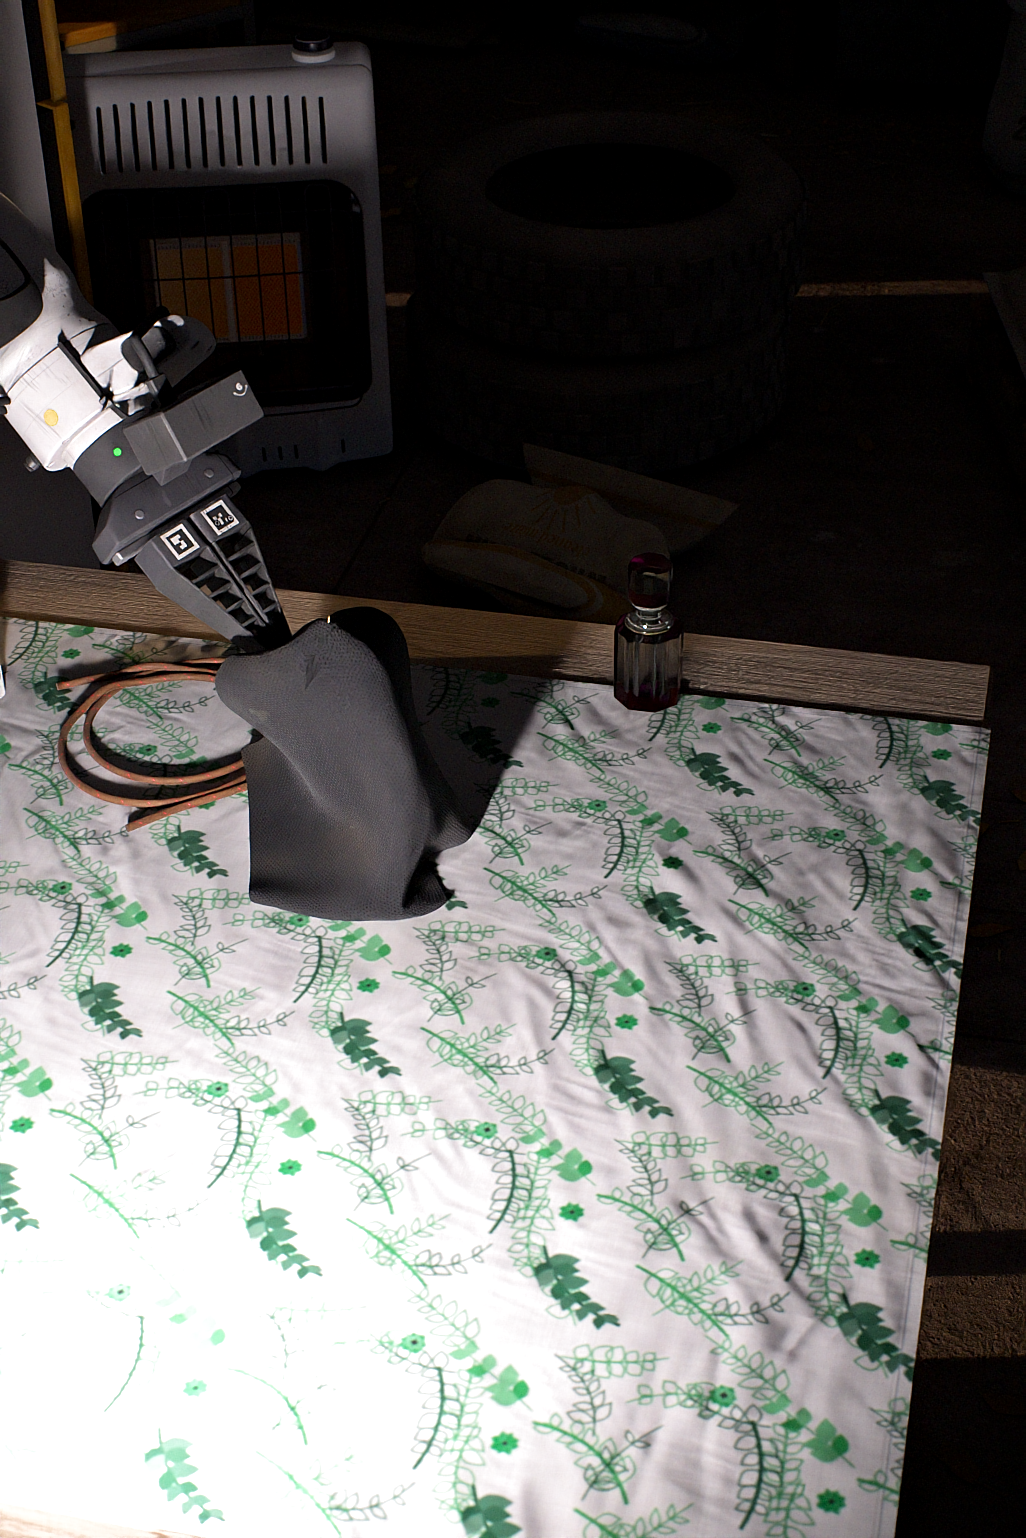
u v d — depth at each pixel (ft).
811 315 12.874
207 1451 3.590
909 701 5.231
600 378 11.029
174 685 5.324
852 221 13.926
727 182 12.112
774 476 11.393
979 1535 6.459
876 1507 3.486
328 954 4.544
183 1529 3.476
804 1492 3.510
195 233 10.923
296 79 10.499
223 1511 3.501
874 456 11.540
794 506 11.149
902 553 10.775
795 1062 4.273
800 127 15.196
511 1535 3.457
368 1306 3.820
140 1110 4.202
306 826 4.865
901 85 15.798
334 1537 3.460
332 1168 4.075
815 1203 3.988
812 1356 3.719
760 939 4.558
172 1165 4.088
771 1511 3.483
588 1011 4.396
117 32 12.348
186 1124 4.170
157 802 4.934
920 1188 4.012
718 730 5.139
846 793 4.942
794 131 15.140
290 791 4.953
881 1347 3.732
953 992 4.421
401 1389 3.681
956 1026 8.150
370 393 11.090
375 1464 3.565
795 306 12.973
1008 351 11.532
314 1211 3.993
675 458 11.289
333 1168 4.075
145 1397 3.677
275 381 11.047
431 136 15.184
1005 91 13.985
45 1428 3.631
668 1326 3.774
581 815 4.895
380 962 4.522
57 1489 3.538
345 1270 3.884
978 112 15.359
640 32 16.023
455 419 11.412
